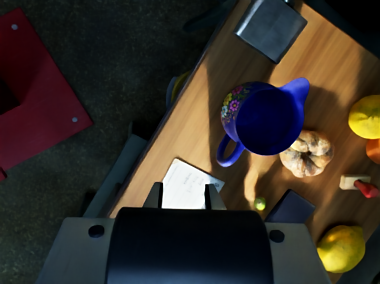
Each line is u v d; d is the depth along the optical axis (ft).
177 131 1.864
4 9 3.875
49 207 4.559
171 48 4.285
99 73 4.222
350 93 1.973
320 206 2.140
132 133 3.748
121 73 4.265
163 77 4.362
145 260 0.342
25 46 3.972
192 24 3.544
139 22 4.145
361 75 1.955
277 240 0.442
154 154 1.876
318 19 1.831
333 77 1.931
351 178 2.054
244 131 1.880
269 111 1.855
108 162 4.532
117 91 4.314
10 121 4.159
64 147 4.386
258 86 1.567
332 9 2.727
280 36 1.737
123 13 4.090
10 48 3.952
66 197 4.562
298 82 1.485
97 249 0.418
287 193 2.042
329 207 2.153
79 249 0.417
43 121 4.222
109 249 0.347
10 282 4.746
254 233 0.368
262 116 1.889
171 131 1.858
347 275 2.363
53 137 4.292
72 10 3.992
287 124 1.692
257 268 0.345
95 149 4.459
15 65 4.007
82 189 4.569
